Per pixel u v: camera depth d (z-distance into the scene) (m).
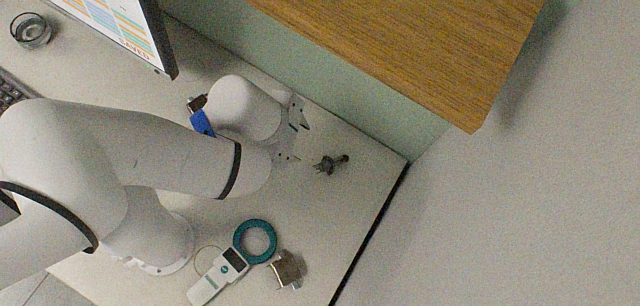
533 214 0.315
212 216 0.954
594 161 0.278
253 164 0.604
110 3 0.765
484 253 0.357
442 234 0.496
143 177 0.512
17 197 0.394
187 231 0.929
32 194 0.374
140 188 0.655
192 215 0.951
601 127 0.294
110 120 0.463
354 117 1.021
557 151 0.337
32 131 0.398
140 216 0.636
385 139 1.027
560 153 0.330
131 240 0.628
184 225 0.932
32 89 1.004
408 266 0.556
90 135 0.430
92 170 0.401
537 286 0.259
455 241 0.441
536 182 0.341
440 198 0.600
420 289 0.459
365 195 1.001
